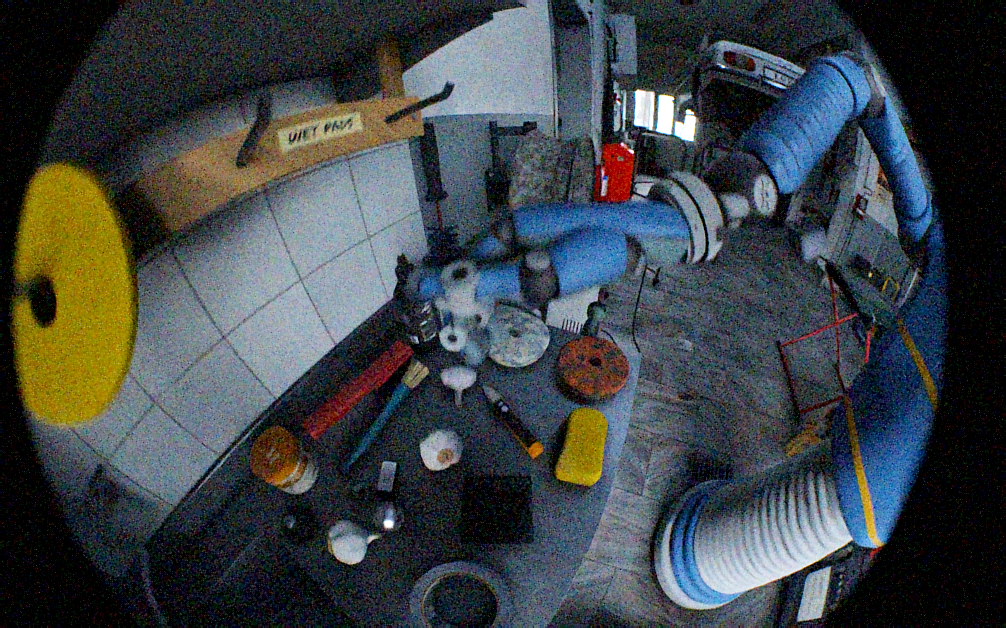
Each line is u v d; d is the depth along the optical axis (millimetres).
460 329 236
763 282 1961
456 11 160
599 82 1965
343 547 211
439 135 543
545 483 315
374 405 436
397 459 357
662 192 186
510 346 489
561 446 327
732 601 317
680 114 3802
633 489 917
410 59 228
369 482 326
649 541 711
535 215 191
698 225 167
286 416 375
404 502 304
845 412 189
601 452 305
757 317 1593
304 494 300
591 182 821
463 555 245
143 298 155
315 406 430
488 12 162
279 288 338
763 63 928
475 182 724
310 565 213
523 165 609
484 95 627
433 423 405
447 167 604
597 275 177
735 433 964
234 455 282
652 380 1359
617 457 326
